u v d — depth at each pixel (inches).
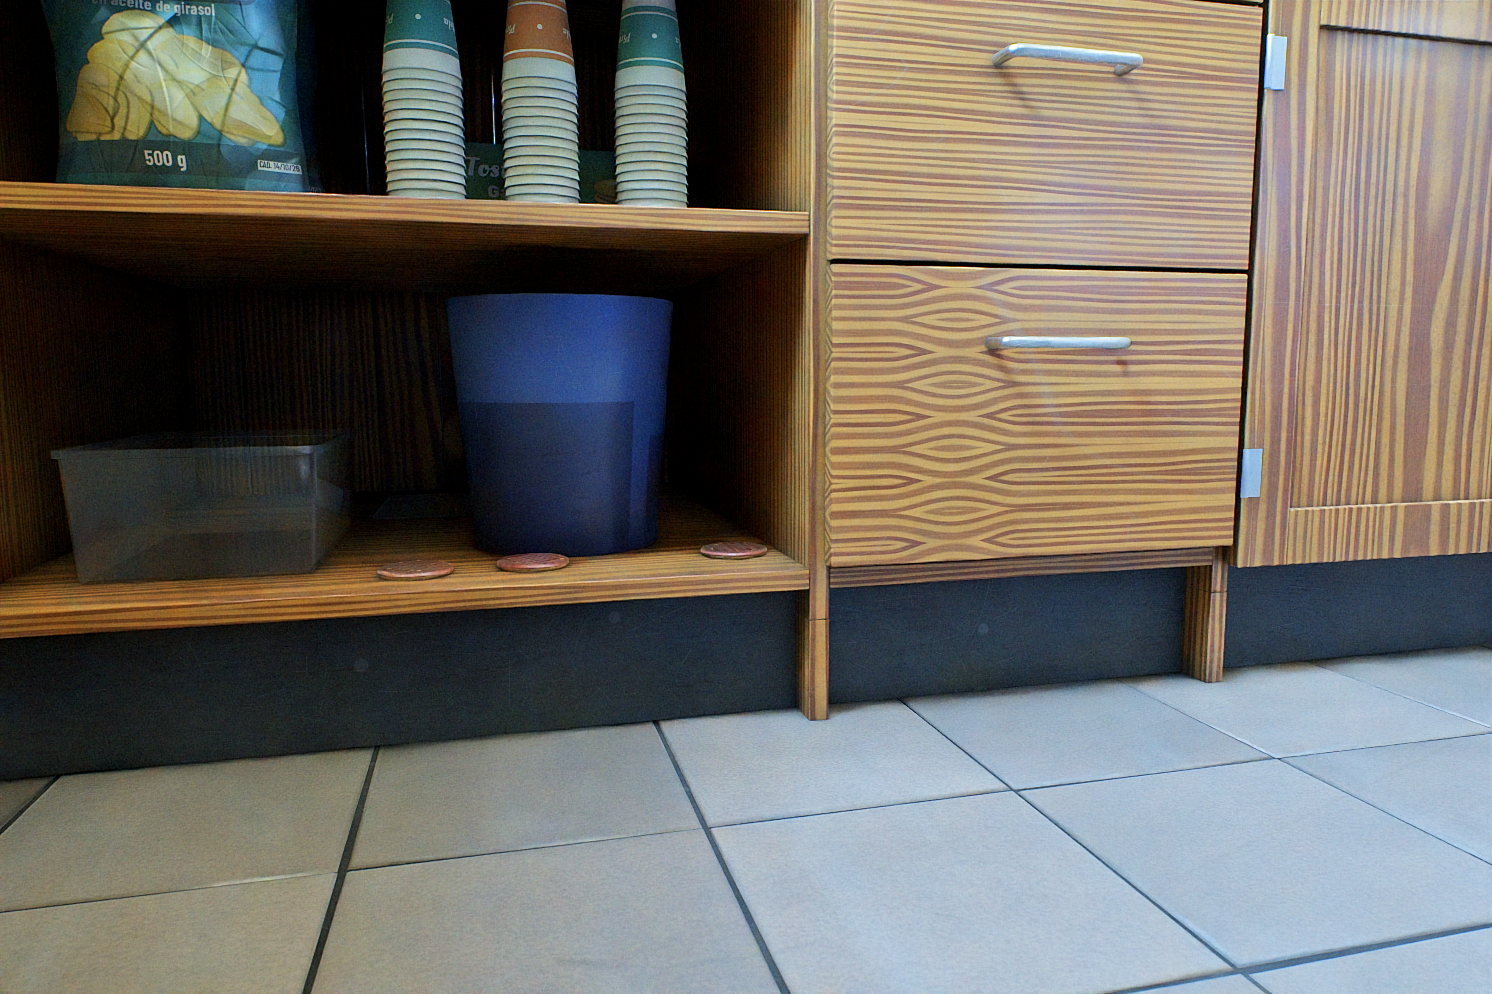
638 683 37.98
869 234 35.63
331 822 29.86
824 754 34.94
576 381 38.56
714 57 49.57
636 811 30.52
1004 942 23.47
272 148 36.56
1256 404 40.63
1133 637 43.37
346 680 35.26
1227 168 39.01
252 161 36.26
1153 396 39.36
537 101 37.64
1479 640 48.41
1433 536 43.78
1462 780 32.56
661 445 42.68
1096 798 31.29
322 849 28.18
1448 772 33.21
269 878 26.66
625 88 38.90
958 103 35.90
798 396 38.06
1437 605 47.49
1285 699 40.66
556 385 38.44
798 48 36.61
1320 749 35.35
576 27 60.51
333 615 33.32
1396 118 41.10
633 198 39.21
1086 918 24.47
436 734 36.28
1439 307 42.78
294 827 29.54
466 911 24.84
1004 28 36.01
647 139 38.80
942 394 37.07
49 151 40.86
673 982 21.93
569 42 38.49
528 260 44.15
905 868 26.95
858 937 23.71
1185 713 39.22
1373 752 34.96
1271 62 38.66
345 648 35.13
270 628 34.42
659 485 43.16
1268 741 36.11
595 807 30.80
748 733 36.99
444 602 34.19
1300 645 45.71
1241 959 22.70
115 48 34.27
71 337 42.39
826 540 37.10
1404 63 40.88
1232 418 40.41
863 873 26.69
